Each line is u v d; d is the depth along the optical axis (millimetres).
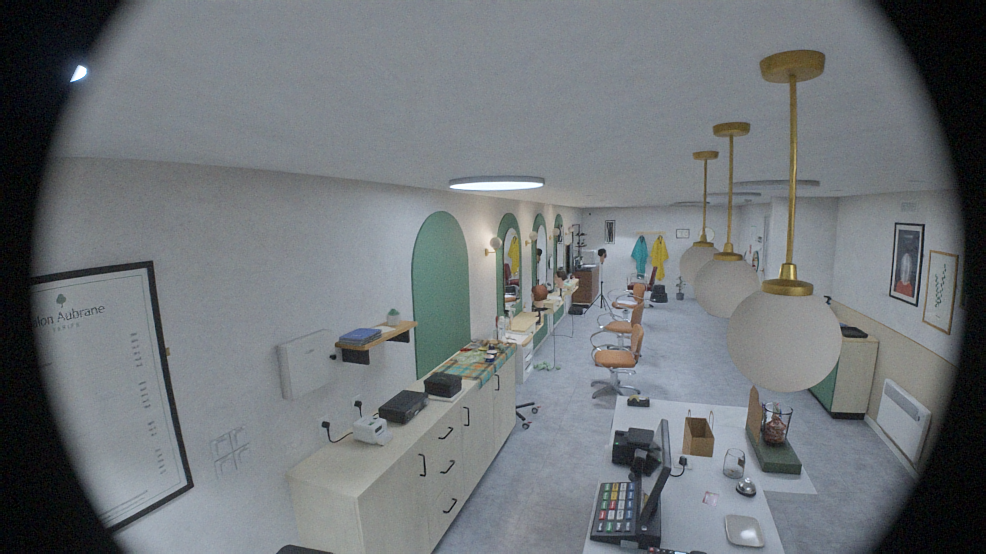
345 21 449
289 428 1838
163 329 1293
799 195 4412
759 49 526
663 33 496
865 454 3059
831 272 4634
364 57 562
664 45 534
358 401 2283
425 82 685
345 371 2212
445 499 2475
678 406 2739
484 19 463
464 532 2582
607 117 957
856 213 4046
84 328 1037
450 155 1494
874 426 3407
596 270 9762
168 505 1269
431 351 3088
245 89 655
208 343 1459
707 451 1946
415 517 2130
